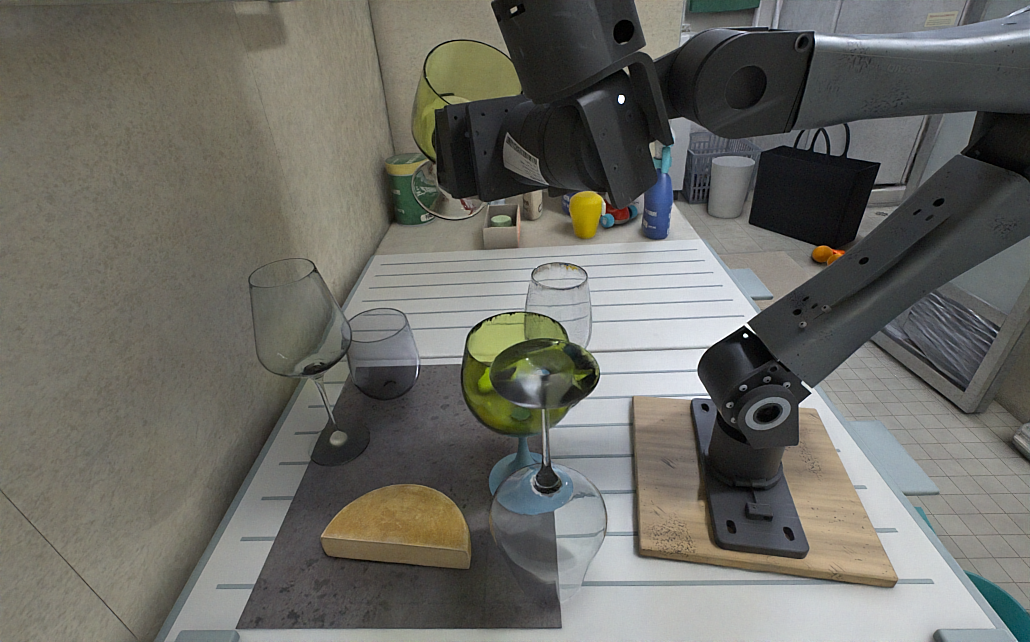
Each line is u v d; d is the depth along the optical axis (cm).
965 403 130.0
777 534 44.0
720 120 30.1
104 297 40.3
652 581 43.6
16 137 33.8
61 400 36.2
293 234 73.3
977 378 126.1
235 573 46.9
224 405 55.3
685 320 77.0
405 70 122.1
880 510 47.8
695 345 71.6
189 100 51.6
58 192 36.7
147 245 45.1
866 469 51.9
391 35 118.1
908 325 158.9
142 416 43.7
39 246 35.1
